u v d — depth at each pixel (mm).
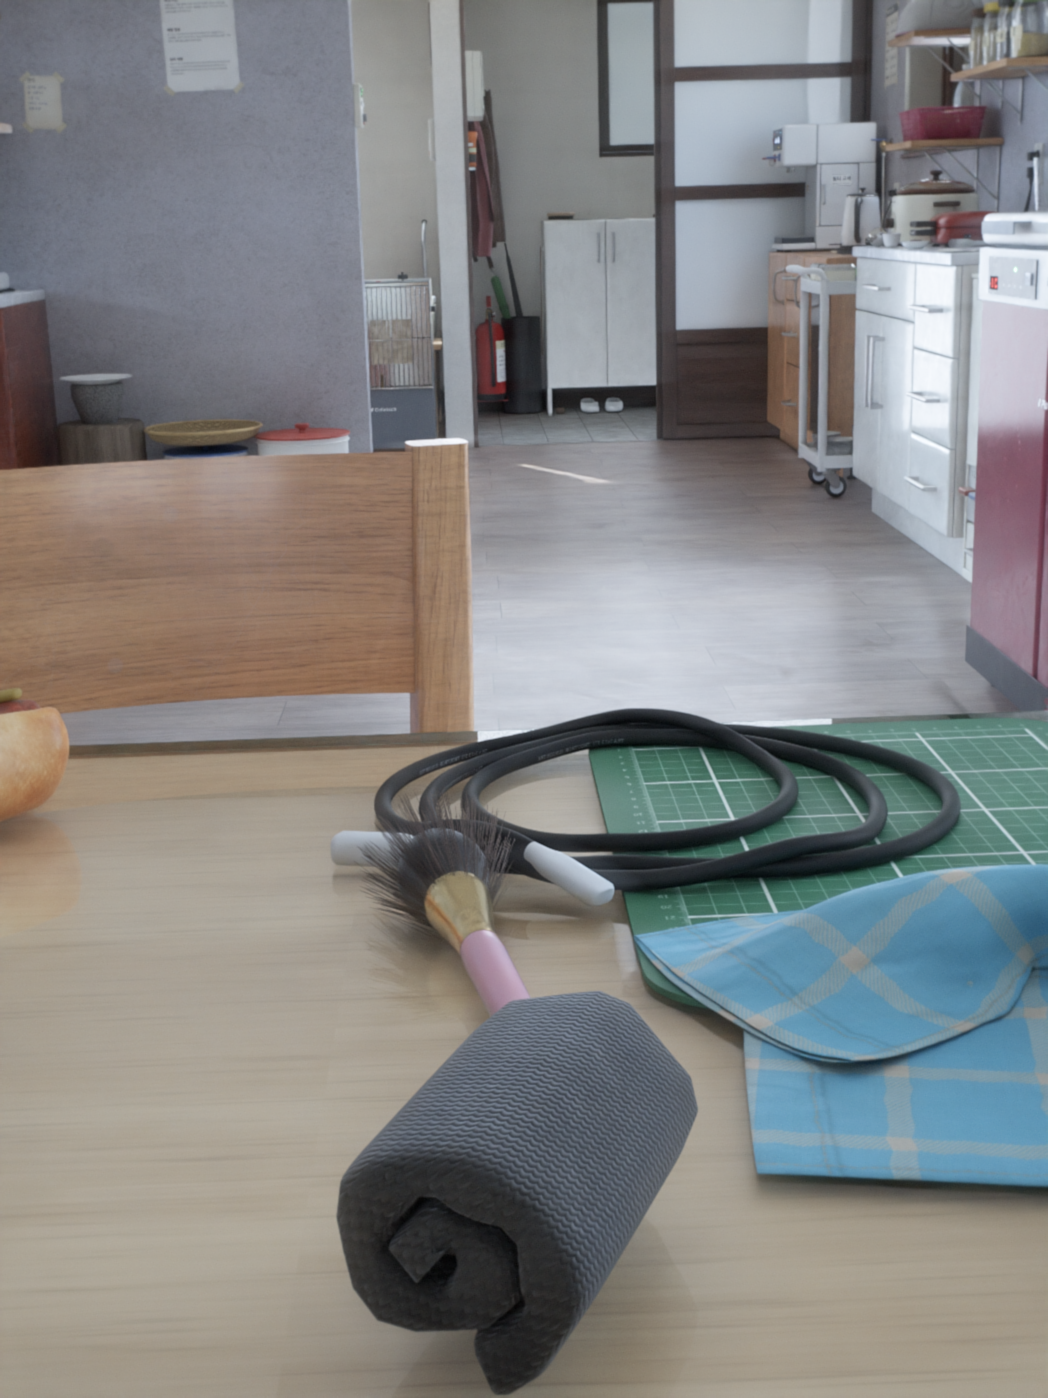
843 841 653
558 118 9025
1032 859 655
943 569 4962
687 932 592
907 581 4817
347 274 5409
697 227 7718
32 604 1035
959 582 4785
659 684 3835
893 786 742
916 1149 457
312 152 5314
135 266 5384
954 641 4139
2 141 5279
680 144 7627
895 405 5260
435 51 7474
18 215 5335
